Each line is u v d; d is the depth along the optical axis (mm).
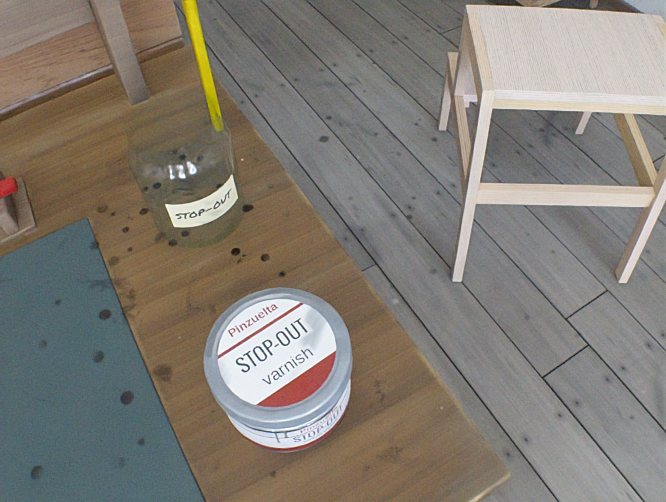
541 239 1405
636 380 1169
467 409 1154
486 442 365
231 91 1796
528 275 1344
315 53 1900
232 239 474
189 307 436
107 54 639
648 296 1293
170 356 411
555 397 1159
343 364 335
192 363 408
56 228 488
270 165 523
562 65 1020
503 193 1158
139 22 633
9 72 588
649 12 1894
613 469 1060
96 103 591
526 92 981
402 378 395
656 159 1561
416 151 1603
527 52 1046
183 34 2010
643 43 1063
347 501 346
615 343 1225
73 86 642
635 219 1433
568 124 1654
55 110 588
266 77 1831
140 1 616
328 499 348
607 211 1452
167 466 359
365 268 1376
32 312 432
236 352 343
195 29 459
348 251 1407
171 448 366
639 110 997
